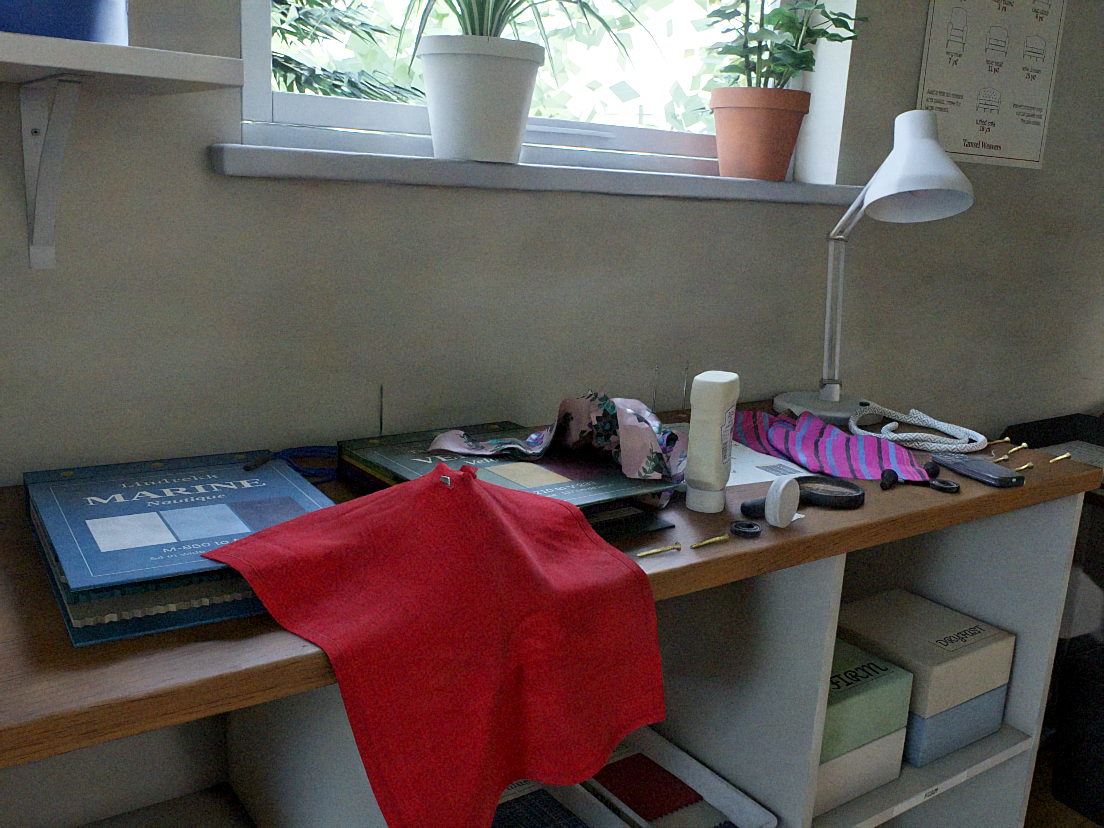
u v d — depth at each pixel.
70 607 0.752
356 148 1.290
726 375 1.080
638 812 1.223
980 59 1.840
